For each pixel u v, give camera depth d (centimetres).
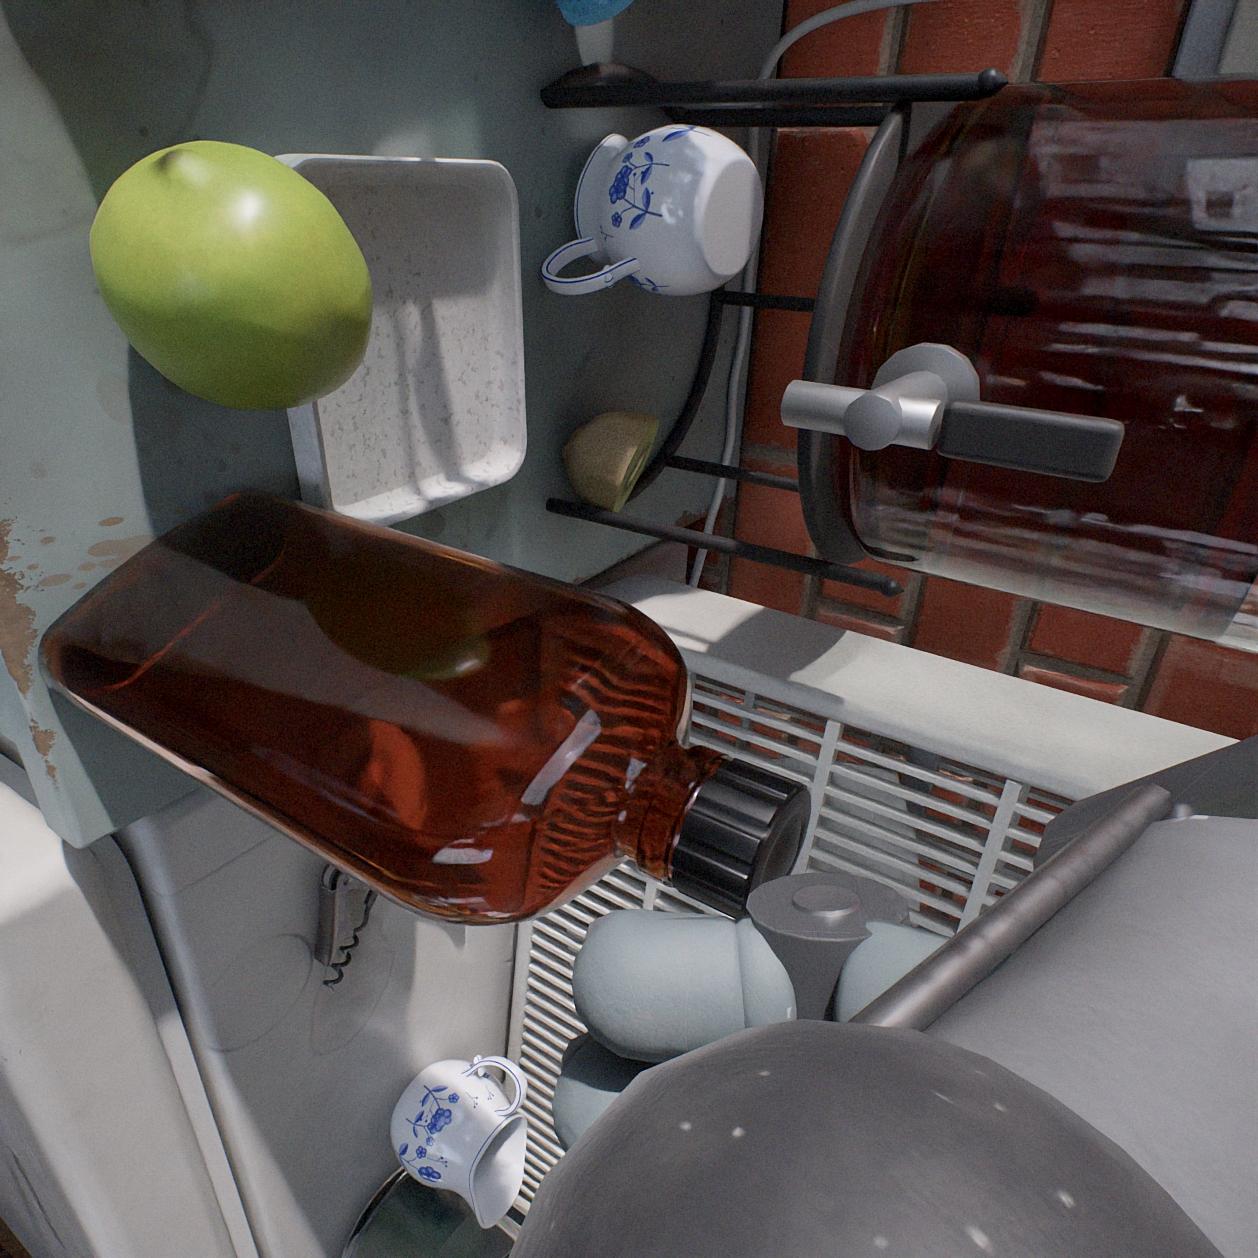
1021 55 43.6
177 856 33.5
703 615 47.9
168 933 35.0
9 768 36.9
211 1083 40.1
